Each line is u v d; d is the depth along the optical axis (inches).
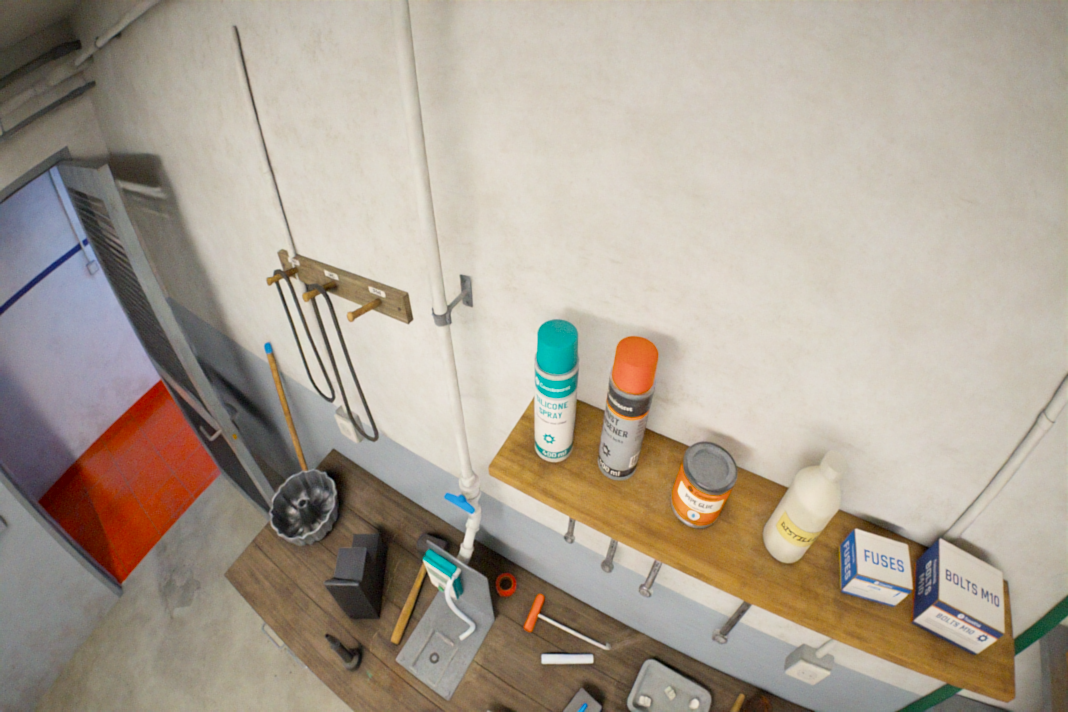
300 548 56.70
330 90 27.58
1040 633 16.69
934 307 15.47
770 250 19.02
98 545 92.12
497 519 50.53
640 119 19.01
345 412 55.28
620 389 22.85
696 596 38.20
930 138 12.35
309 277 41.54
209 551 93.39
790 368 21.62
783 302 19.99
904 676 28.50
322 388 57.49
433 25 21.27
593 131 20.56
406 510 60.64
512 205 25.65
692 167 18.99
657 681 43.92
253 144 35.77
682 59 16.49
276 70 28.99
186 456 113.37
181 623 80.76
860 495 22.91
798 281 18.99
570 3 17.41
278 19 25.96
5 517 55.12
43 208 82.00
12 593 56.60
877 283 16.71
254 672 75.31
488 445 42.26
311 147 31.93
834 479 18.48
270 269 47.12
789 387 22.23
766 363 22.31
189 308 76.62
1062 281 10.68
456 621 49.84
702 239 20.68
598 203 22.69
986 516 17.94
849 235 16.47
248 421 96.62
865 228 15.88
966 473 17.82
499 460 28.58
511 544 52.51
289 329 53.09
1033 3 6.79
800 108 14.97
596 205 22.82
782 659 36.72
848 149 14.68
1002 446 15.77
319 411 63.22
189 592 85.94
